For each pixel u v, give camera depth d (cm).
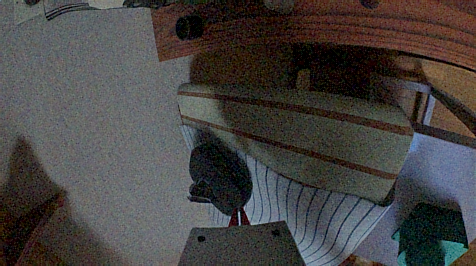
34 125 16.6
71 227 22.7
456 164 9.1
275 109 18.0
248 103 20.3
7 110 11.8
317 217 19.3
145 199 37.7
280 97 17.1
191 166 29.5
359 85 70.4
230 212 26.5
